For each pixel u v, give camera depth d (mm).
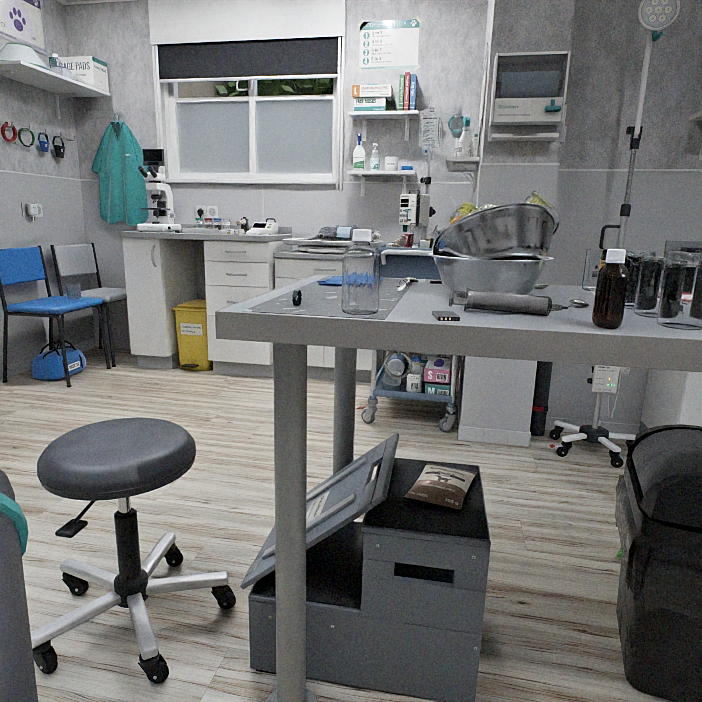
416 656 1127
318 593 1175
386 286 1249
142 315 3473
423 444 2470
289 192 3569
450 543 1054
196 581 1357
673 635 1115
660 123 2284
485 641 1314
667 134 2288
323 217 3561
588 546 1713
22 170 3346
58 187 3648
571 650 1292
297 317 845
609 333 764
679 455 1154
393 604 1108
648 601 1099
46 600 1419
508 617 1395
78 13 3586
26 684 144
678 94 2247
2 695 133
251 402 2981
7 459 2225
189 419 2710
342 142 3386
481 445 2473
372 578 1103
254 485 2055
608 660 1264
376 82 3309
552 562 1627
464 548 1050
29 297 3465
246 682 1182
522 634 1339
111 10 3537
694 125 2261
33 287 3492
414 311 914
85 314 4006
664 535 1059
